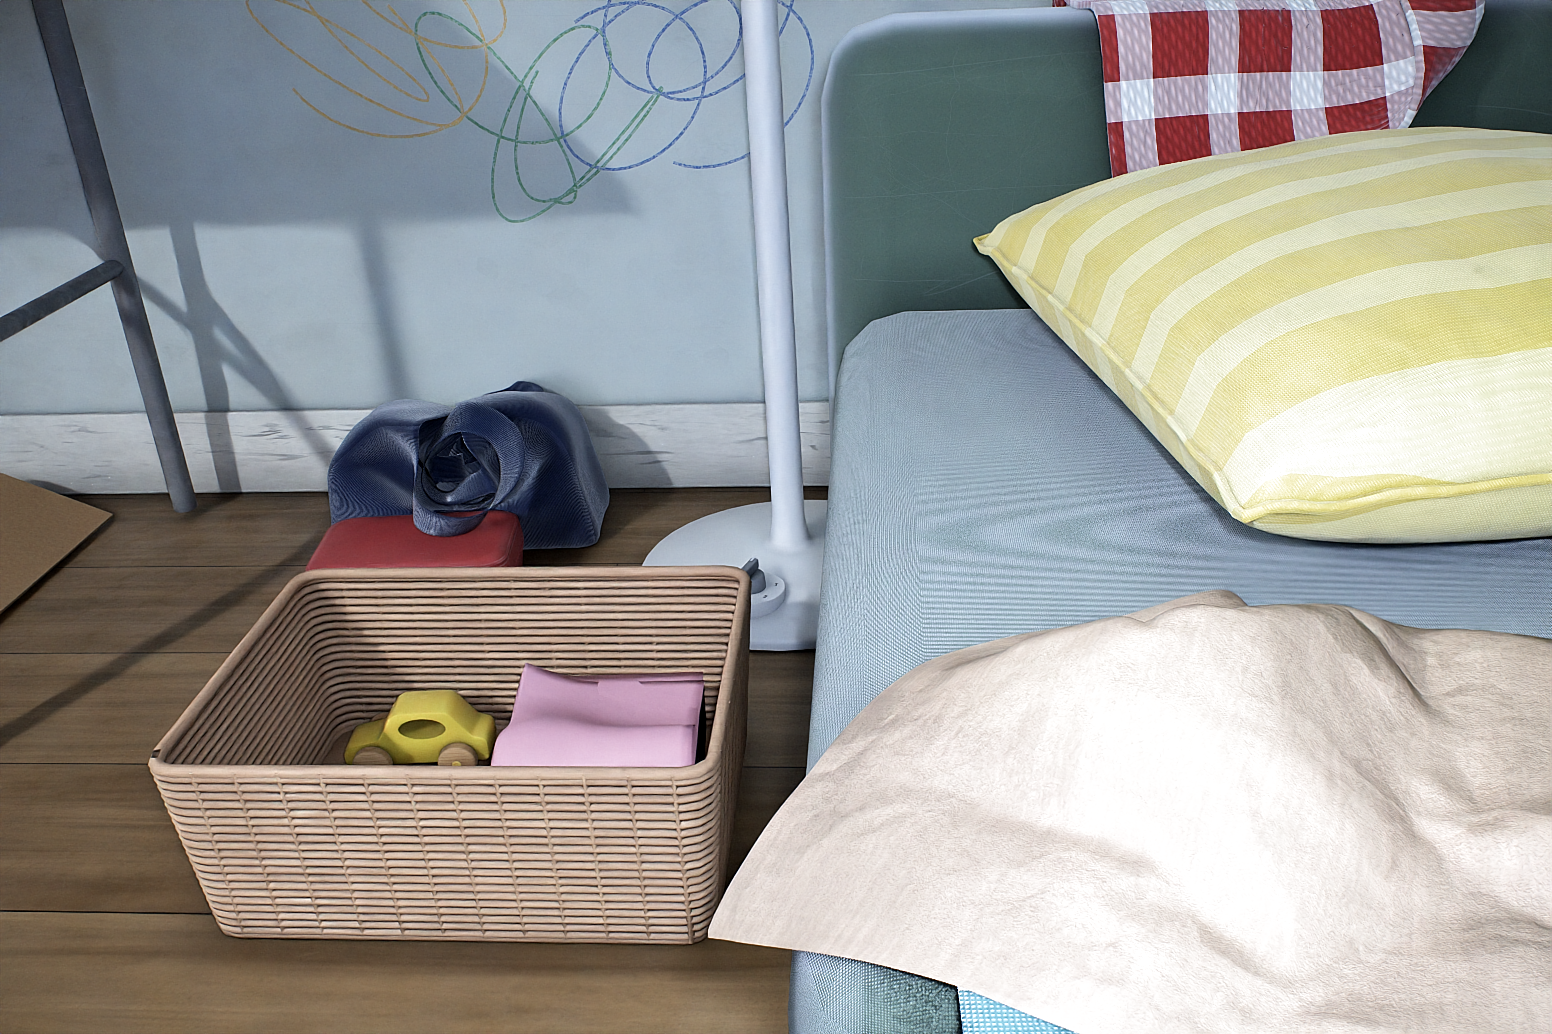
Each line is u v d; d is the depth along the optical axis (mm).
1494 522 524
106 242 1532
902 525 623
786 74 1511
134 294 1567
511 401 1534
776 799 1147
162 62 1551
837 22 1484
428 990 968
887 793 446
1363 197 625
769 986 957
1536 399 505
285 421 1721
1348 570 564
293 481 1756
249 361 1699
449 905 990
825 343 1639
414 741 1179
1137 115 879
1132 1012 345
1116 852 393
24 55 1558
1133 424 715
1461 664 479
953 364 809
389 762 1176
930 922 387
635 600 1197
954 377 790
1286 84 866
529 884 976
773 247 1332
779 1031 920
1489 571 558
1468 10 824
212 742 1040
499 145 1565
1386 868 383
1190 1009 346
